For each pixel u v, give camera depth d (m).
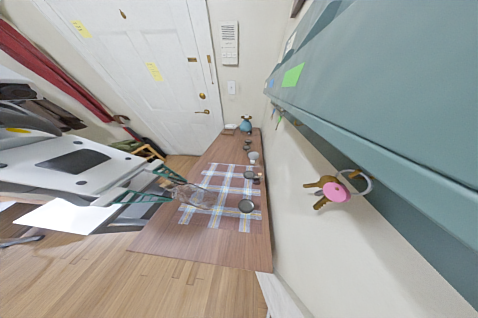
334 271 0.115
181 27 0.578
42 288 0.590
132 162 0.127
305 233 0.173
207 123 1.135
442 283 0.056
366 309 0.085
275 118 0.506
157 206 0.793
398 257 0.072
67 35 0.645
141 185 0.598
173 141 1.474
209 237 0.272
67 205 0.493
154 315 0.526
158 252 0.246
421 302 0.061
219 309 0.543
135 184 0.604
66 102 0.851
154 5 0.526
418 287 0.063
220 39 0.590
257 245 0.260
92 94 0.982
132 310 0.537
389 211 0.072
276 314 0.211
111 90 0.930
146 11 0.544
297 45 0.300
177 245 0.258
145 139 1.457
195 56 0.675
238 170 0.492
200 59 0.686
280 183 0.320
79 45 0.680
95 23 0.599
